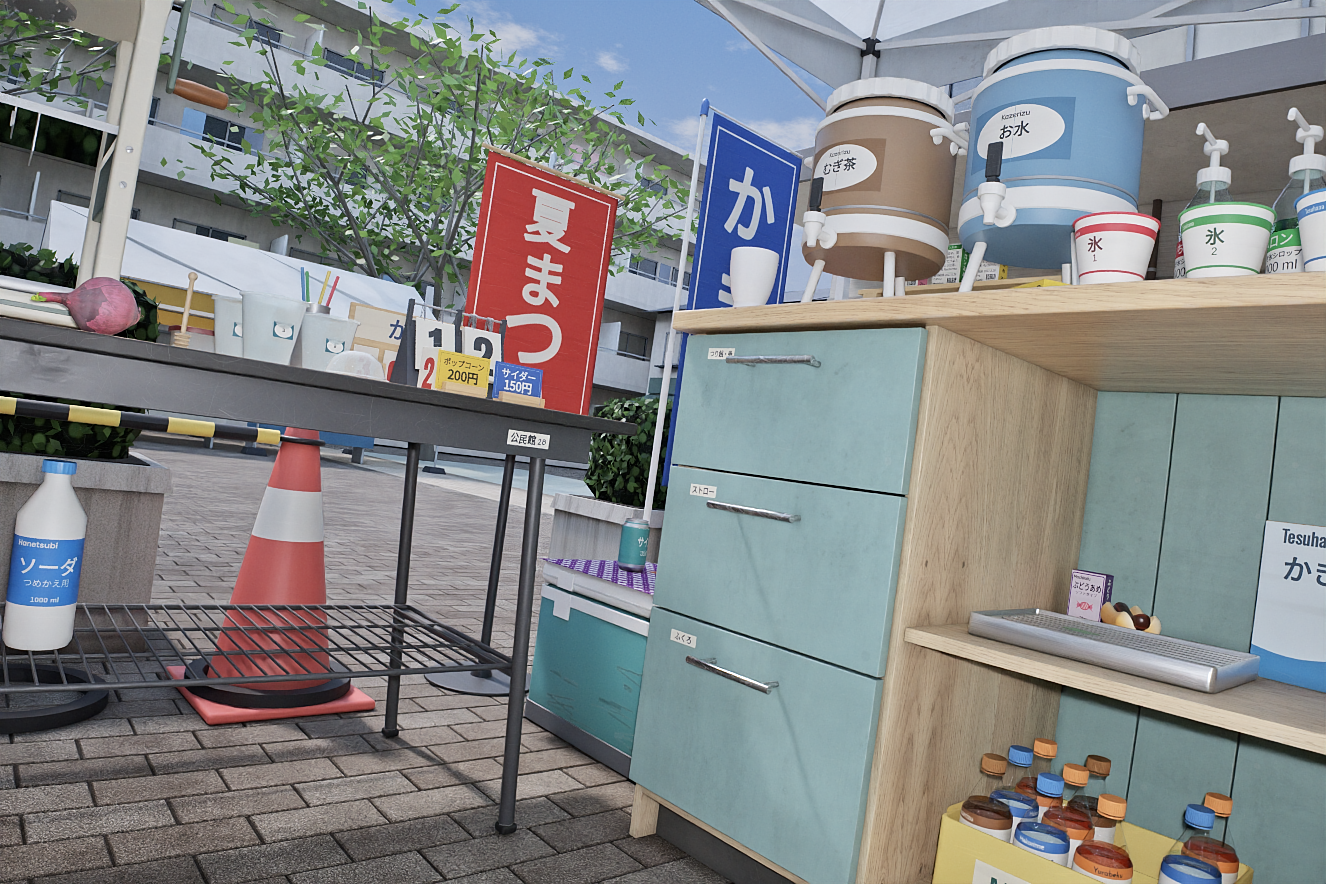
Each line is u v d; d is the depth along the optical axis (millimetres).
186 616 2418
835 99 1449
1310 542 995
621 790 1612
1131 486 1395
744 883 1279
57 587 1074
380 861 1211
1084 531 1445
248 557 1815
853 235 1369
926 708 1143
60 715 1489
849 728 1099
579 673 1833
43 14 1155
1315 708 862
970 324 1063
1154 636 1100
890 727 1088
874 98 1401
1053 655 1011
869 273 1540
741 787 1224
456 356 1303
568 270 2295
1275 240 1064
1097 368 1243
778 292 2906
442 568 3974
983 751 1263
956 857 1062
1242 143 4639
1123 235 915
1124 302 877
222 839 1198
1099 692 901
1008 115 1174
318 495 1881
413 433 1188
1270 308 785
